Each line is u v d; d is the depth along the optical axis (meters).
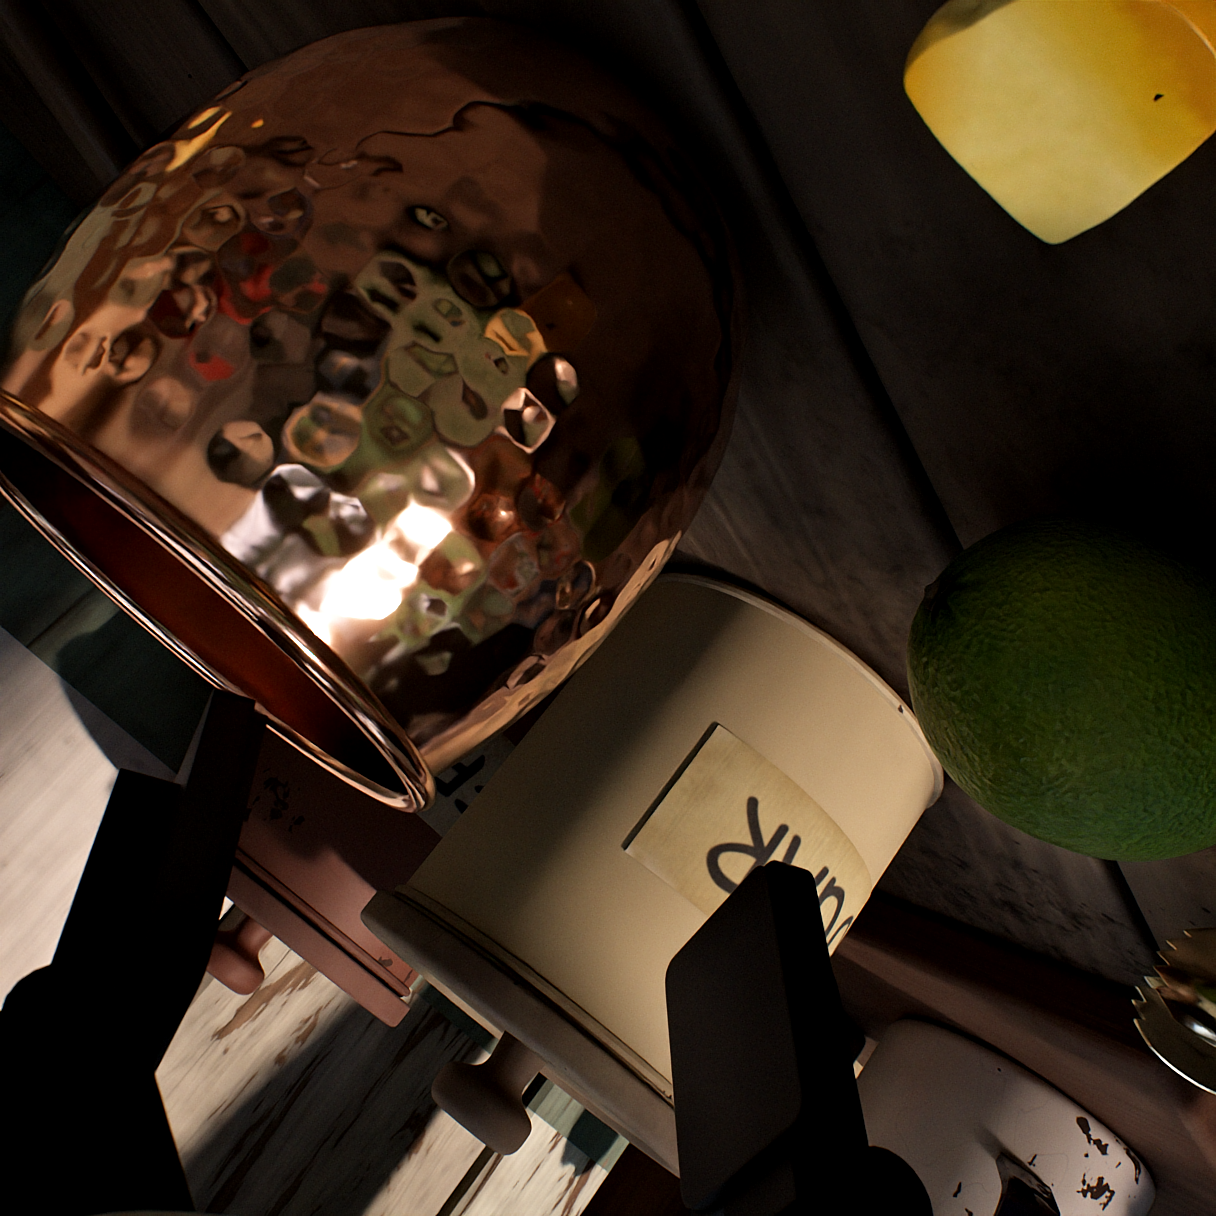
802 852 0.264
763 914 0.170
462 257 0.146
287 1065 0.481
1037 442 0.186
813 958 0.163
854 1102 0.149
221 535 0.139
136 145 0.308
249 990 0.371
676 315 0.163
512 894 0.255
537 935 0.249
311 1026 0.484
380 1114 0.513
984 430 0.192
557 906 0.252
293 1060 0.482
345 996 0.492
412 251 0.144
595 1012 0.244
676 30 0.169
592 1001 0.245
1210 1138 0.333
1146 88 0.108
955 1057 0.386
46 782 0.404
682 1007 0.182
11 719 0.394
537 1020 0.238
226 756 0.142
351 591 0.144
